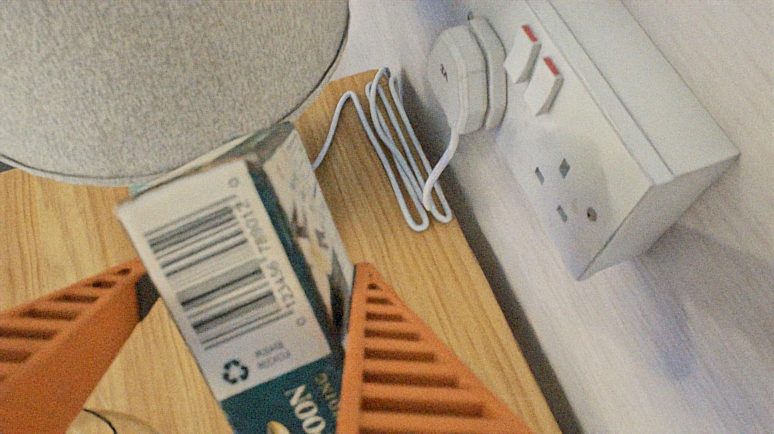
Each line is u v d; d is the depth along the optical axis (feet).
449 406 0.330
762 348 0.747
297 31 0.832
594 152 0.746
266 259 0.444
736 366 0.805
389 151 1.680
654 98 0.717
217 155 0.477
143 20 0.671
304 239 0.453
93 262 1.512
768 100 0.625
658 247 0.888
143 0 0.654
